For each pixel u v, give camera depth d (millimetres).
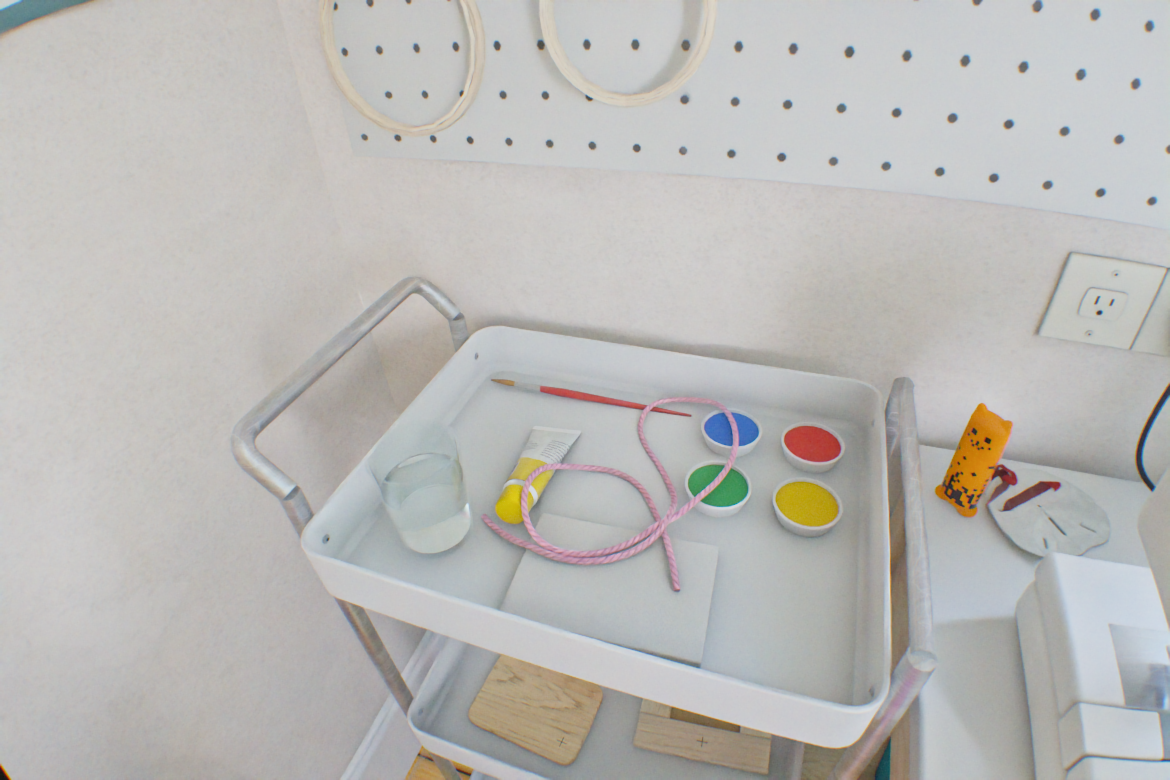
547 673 724
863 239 526
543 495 543
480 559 491
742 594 454
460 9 497
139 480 515
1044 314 508
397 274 730
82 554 467
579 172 576
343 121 625
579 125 526
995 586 464
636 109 502
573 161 548
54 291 419
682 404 633
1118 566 381
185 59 486
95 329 457
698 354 657
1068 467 587
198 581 592
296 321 676
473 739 672
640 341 672
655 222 582
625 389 657
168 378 531
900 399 495
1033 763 354
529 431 611
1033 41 379
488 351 685
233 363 601
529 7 479
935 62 410
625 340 678
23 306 398
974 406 584
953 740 374
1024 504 515
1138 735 289
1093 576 377
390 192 661
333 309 730
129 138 455
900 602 562
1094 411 542
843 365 607
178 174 505
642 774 635
